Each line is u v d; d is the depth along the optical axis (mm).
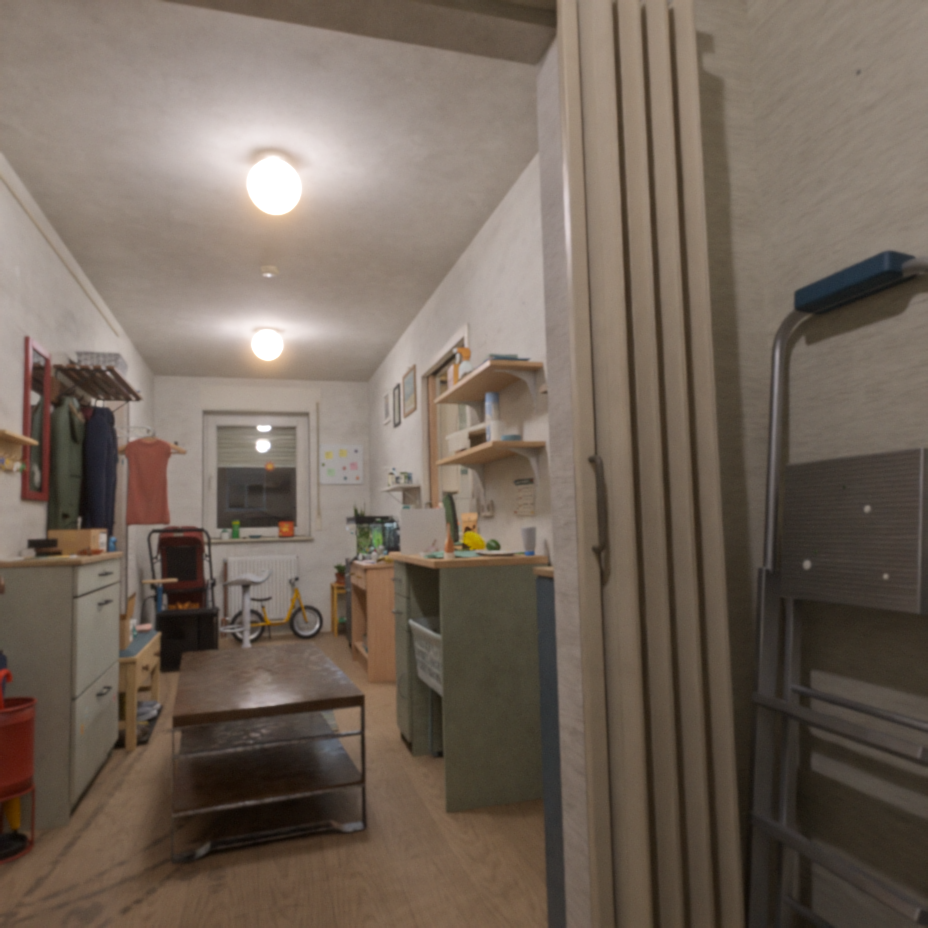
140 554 5765
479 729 2520
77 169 2809
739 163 1544
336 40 2104
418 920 1795
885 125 1237
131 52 2133
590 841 1225
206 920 1822
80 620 2538
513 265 3043
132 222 3303
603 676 1238
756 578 1468
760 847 1325
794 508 1337
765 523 1403
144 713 3732
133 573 5441
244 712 2230
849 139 1312
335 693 2393
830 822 1361
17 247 2846
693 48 1324
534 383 2805
